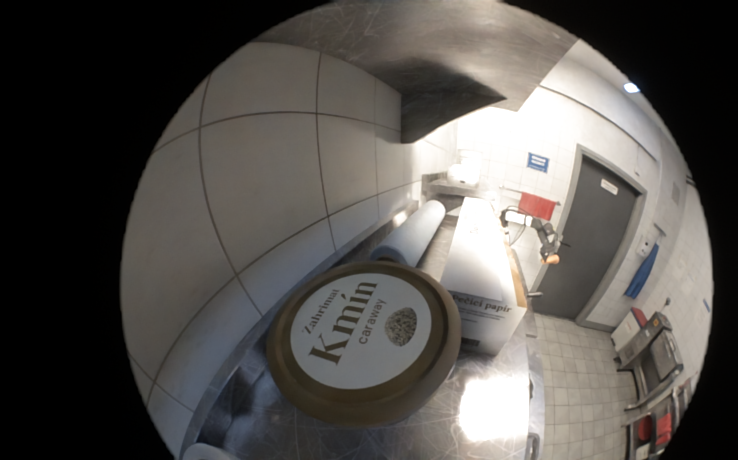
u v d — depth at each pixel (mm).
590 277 1504
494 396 132
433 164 676
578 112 545
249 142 76
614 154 585
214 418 56
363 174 271
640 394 644
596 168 838
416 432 110
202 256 73
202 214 63
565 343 1658
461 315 142
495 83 155
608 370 1219
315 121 134
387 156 323
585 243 1331
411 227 268
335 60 84
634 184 598
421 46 78
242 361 106
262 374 129
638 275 1012
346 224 271
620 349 1297
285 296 175
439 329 75
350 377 56
